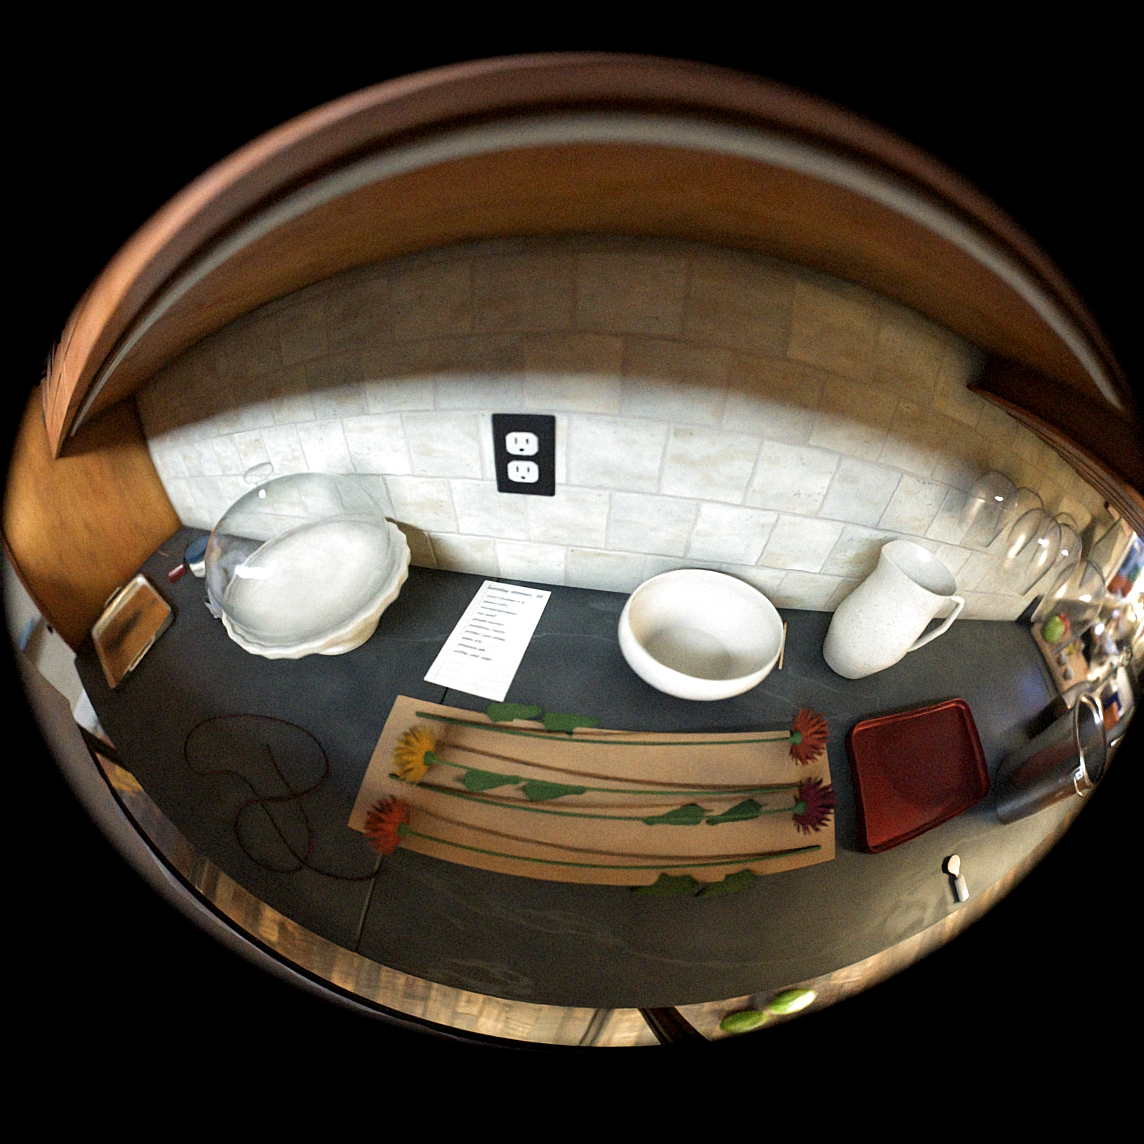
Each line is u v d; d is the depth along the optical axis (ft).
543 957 0.415
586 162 0.248
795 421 1.069
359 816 0.787
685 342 0.960
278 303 0.864
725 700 1.286
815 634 1.552
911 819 0.649
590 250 0.772
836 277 0.658
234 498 1.748
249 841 0.518
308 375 1.140
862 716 1.146
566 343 1.019
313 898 0.422
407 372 1.132
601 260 0.795
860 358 0.840
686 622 1.563
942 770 0.786
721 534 1.455
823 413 1.021
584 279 0.851
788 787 0.919
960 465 0.963
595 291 0.878
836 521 1.307
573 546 1.616
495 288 0.892
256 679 1.157
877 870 0.515
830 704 1.222
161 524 1.860
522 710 1.239
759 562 1.524
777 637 1.249
